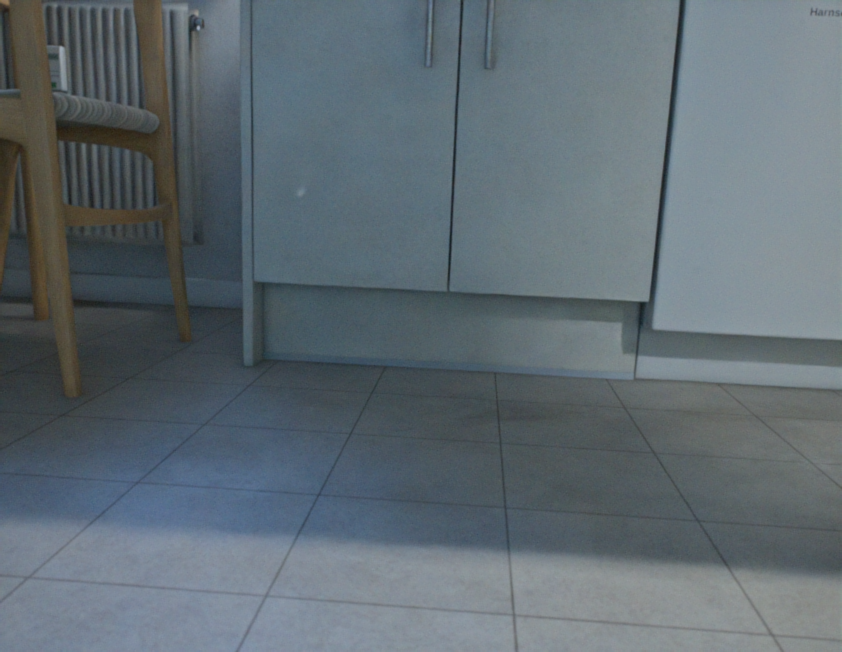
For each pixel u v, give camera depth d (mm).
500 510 775
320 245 1262
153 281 1886
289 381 1231
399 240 1250
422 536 711
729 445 1006
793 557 700
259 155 1238
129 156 1711
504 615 586
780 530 756
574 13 1159
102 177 1723
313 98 1213
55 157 1045
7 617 556
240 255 1868
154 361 1324
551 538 718
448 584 628
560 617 586
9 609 567
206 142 1817
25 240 1901
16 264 1916
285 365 1334
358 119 1215
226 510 749
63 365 1089
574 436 1017
